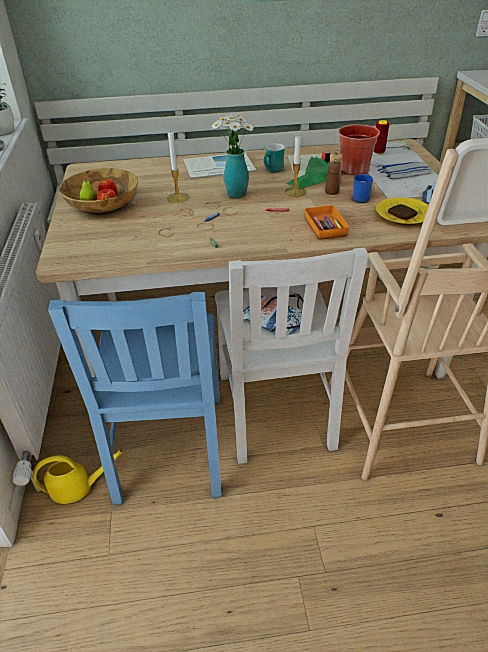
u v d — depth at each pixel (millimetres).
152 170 2264
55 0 2348
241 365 1714
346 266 1479
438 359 2273
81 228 1884
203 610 1582
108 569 1684
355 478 1924
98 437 1671
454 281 1419
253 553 1715
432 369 2266
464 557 1690
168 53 2543
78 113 2602
